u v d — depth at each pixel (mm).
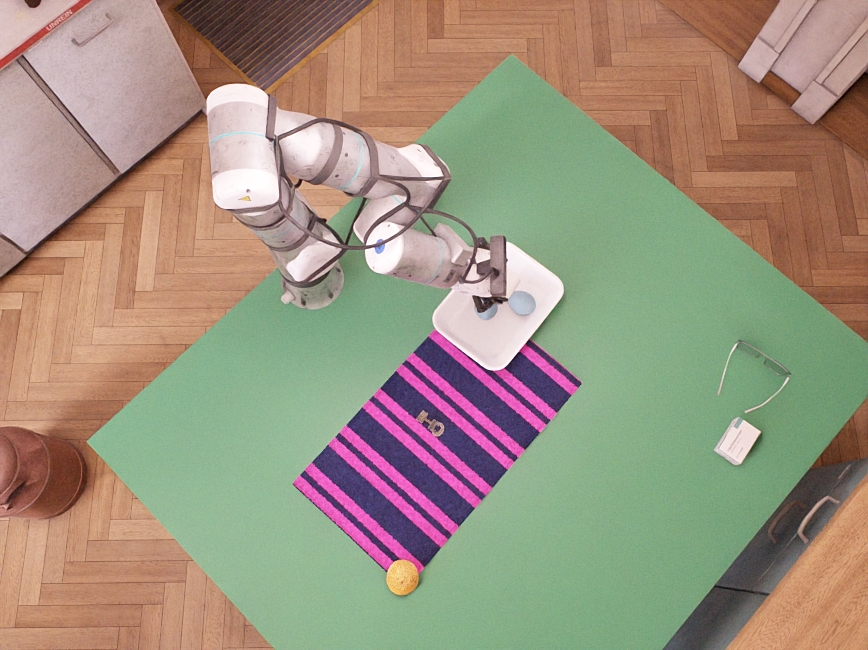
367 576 1714
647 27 3164
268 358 1855
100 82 2423
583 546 1735
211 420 1811
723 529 1747
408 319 1886
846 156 2999
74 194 2705
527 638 1679
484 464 1782
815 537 1748
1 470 2208
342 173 1261
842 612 1673
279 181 1163
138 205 2921
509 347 1836
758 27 3162
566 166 2008
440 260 1448
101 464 2642
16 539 2569
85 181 2700
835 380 1848
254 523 1745
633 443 1802
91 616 2502
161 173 2960
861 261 2873
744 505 1763
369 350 1863
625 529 1746
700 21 3169
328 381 1840
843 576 1694
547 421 1811
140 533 2577
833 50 2750
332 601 1698
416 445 1793
